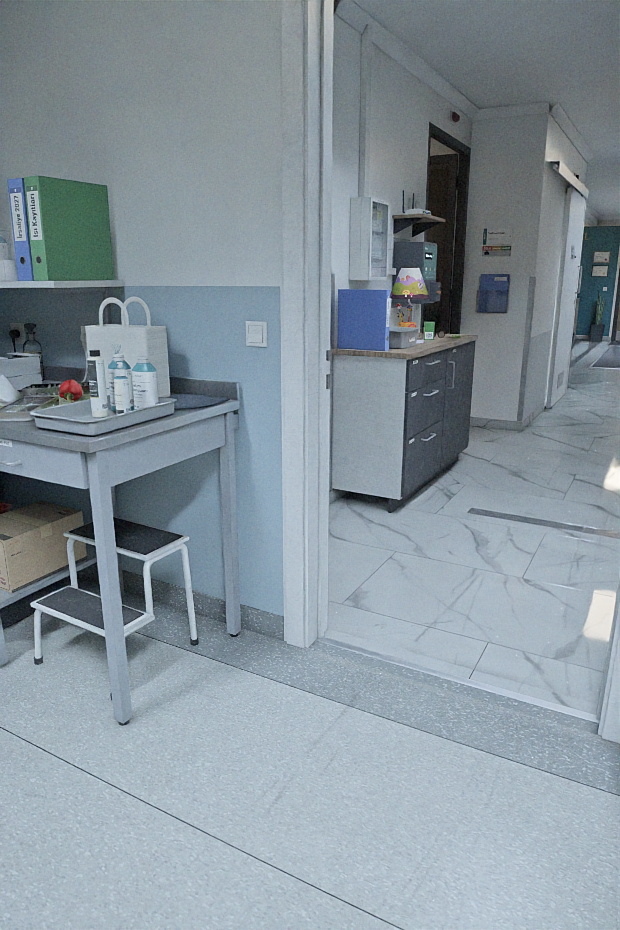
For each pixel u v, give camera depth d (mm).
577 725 1890
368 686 2082
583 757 1761
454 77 4272
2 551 2190
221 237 2056
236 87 1901
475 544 3199
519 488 4053
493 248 5322
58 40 2179
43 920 1298
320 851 1471
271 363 2080
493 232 5291
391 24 3373
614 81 4289
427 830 1528
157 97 2042
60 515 2402
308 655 2255
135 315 2310
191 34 1929
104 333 2128
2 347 2717
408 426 3470
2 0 2257
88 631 2403
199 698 2020
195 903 1342
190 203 2081
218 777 1695
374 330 3422
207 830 1528
